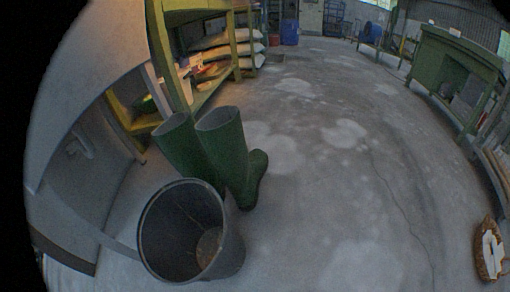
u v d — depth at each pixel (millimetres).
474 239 438
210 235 505
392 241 499
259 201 595
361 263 461
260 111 954
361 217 560
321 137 813
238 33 1002
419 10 2466
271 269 455
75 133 159
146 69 286
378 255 473
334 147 772
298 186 637
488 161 573
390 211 572
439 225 517
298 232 529
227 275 375
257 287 418
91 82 106
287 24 2185
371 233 522
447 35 577
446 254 433
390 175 679
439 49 810
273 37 2306
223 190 584
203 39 994
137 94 650
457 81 913
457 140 898
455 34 463
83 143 204
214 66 1026
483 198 582
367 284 417
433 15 1998
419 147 819
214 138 280
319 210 578
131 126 622
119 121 528
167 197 330
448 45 664
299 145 773
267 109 968
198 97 735
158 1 172
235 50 1008
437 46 817
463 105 795
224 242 257
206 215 457
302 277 441
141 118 669
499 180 469
